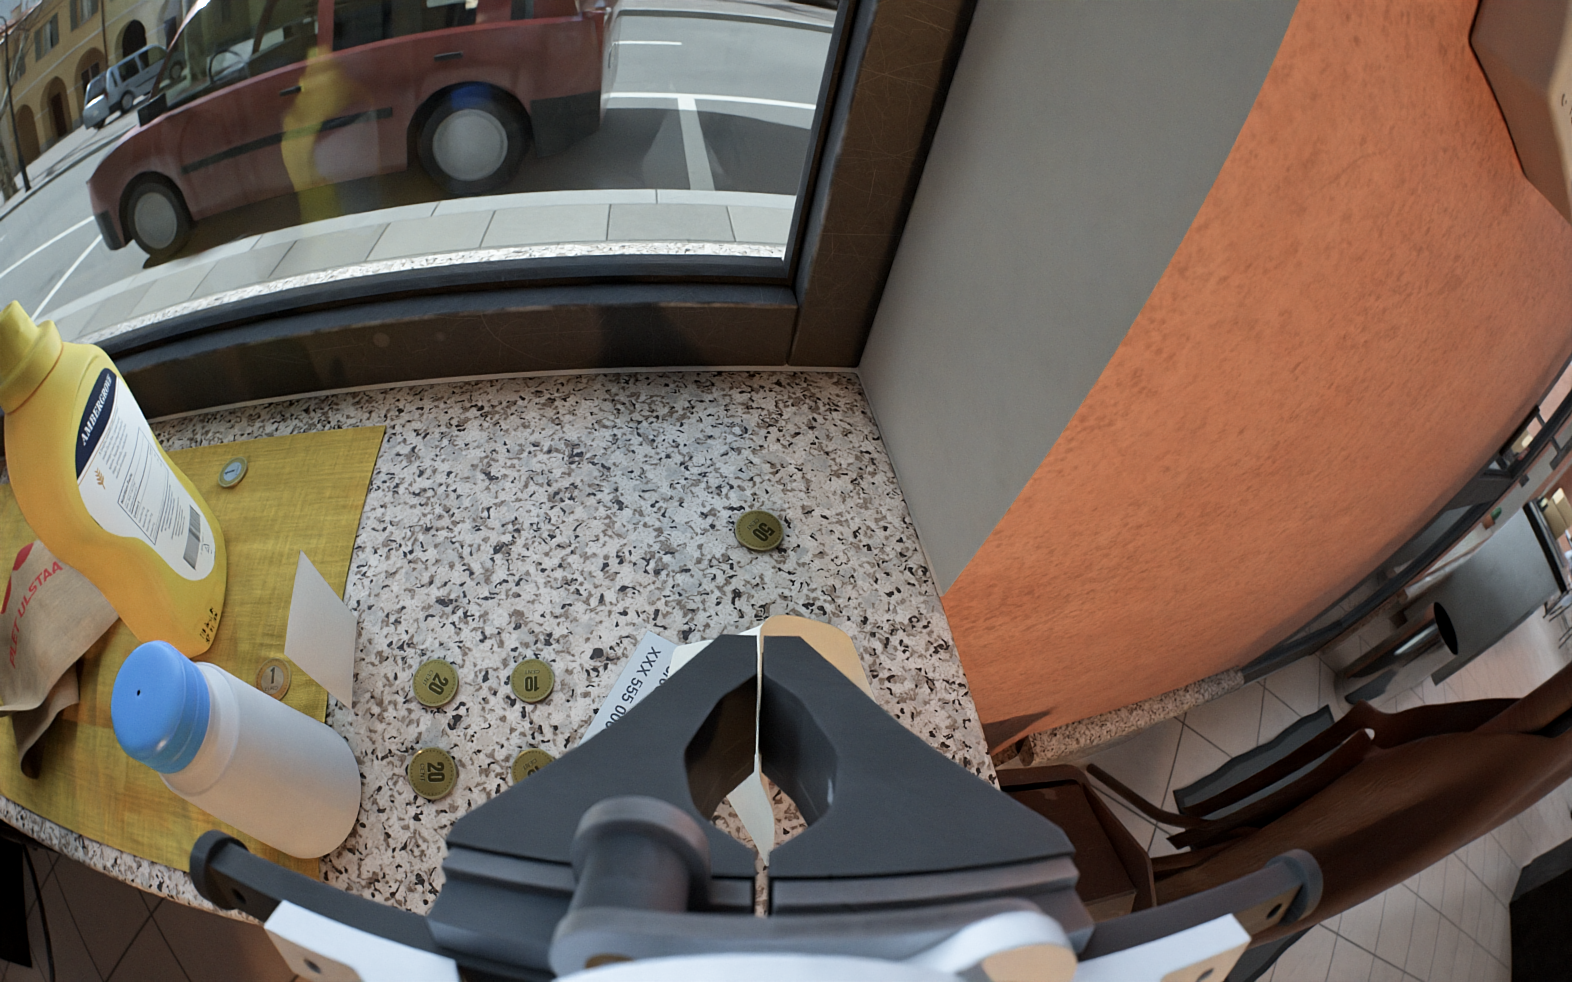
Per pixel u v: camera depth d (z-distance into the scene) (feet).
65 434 0.322
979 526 0.870
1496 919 2.548
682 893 0.180
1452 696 4.972
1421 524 1.796
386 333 0.946
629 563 0.916
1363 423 0.820
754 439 1.115
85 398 0.361
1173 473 0.810
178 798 0.500
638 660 0.824
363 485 0.893
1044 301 0.677
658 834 0.193
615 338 1.101
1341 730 1.704
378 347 0.964
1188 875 2.251
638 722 0.327
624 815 0.193
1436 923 2.814
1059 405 0.673
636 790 0.265
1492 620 3.701
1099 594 1.166
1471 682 5.258
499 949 0.174
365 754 0.653
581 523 0.942
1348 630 4.555
